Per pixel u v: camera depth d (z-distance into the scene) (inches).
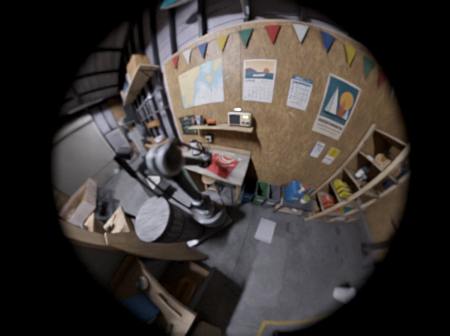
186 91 28.42
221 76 20.90
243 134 36.68
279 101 21.16
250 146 39.67
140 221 11.69
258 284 15.46
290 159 34.75
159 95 35.96
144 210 14.30
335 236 20.47
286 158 35.46
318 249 20.32
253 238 36.56
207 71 20.10
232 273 21.47
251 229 41.10
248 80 19.71
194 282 13.24
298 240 29.63
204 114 35.74
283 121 25.47
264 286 14.03
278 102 21.57
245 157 41.79
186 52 13.55
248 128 29.20
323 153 24.03
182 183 11.98
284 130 27.62
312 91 13.23
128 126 84.83
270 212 48.50
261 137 34.21
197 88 26.47
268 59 12.19
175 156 8.40
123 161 8.35
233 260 27.23
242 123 28.66
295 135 26.63
